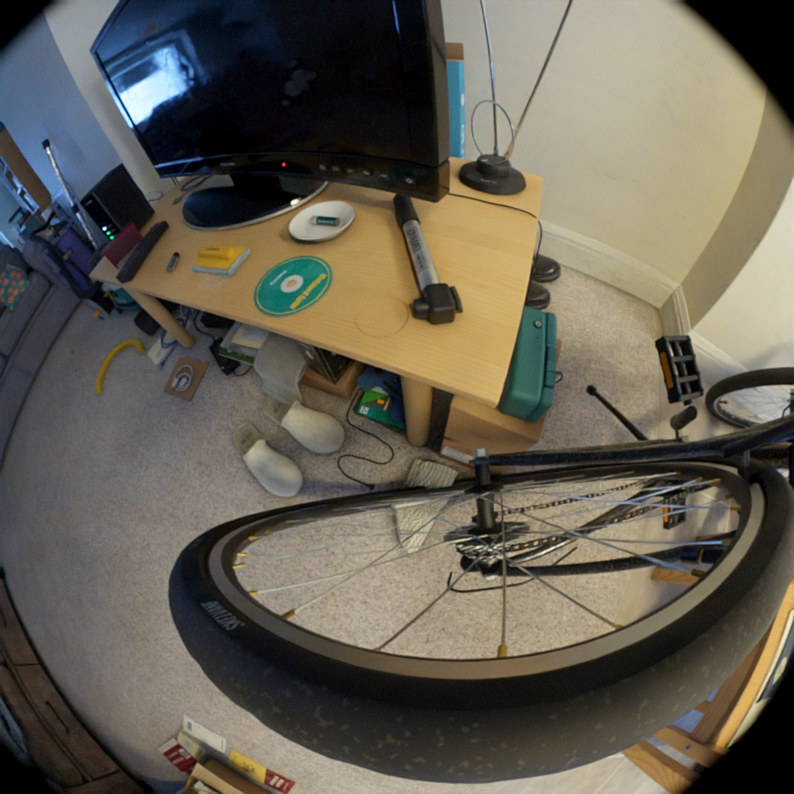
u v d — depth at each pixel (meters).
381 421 0.760
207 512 0.753
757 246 0.233
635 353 0.740
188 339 0.985
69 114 0.408
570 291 0.868
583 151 0.540
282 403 0.836
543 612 0.526
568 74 0.357
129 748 0.348
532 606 0.539
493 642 0.521
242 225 0.507
